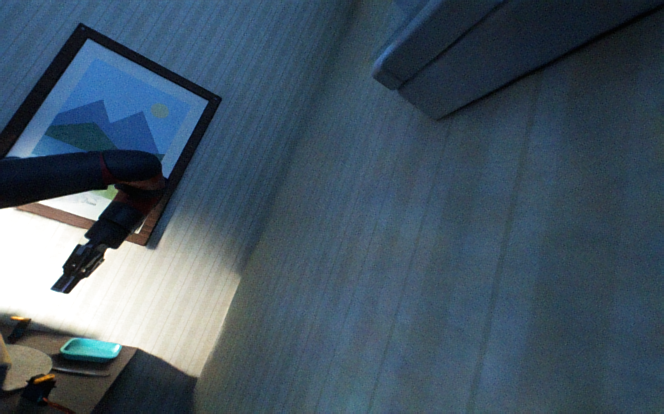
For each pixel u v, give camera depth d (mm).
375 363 180
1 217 766
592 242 102
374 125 375
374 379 174
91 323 833
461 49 159
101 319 844
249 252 1042
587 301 96
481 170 166
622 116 110
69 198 820
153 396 887
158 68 934
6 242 767
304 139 1017
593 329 92
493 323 122
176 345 923
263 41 1119
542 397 96
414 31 159
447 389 128
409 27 165
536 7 126
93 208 844
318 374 238
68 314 812
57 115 822
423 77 189
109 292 856
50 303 797
